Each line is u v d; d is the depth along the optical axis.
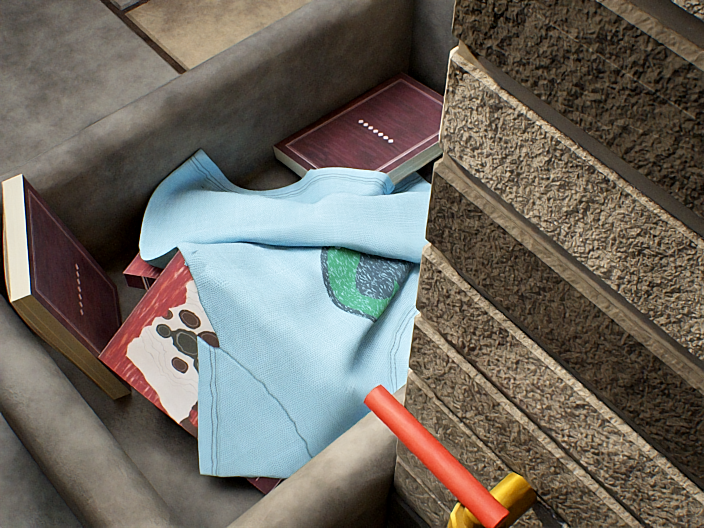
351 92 1.117
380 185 1.018
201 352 0.842
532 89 0.339
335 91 1.093
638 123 0.307
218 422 0.848
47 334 0.805
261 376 0.837
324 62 1.042
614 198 0.340
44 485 1.079
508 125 0.365
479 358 0.492
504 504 0.522
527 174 0.373
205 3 1.554
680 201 0.312
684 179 0.305
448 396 0.549
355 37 1.051
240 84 0.967
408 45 1.136
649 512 0.443
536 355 0.444
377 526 0.805
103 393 0.924
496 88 0.359
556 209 0.371
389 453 0.726
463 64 0.367
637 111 0.304
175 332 0.845
